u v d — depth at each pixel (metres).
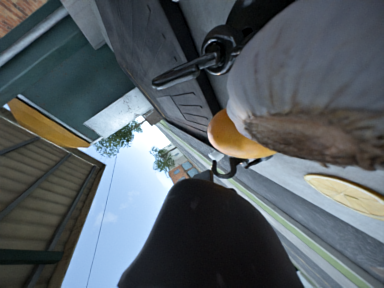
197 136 0.339
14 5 2.093
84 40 0.397
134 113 0.632
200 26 0.095
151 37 0.157
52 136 0.735
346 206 0.107
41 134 0.734
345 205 0.108
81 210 1.657
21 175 1.404
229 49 0.057
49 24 0.315
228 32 0.053
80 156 2.407
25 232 1.102
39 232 1.175
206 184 0.060
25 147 1.699
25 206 1.240
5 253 0.854
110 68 0.639
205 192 0.054
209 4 0.078
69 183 1.818
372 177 0.077
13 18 2.252
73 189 1.812
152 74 0.269
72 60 0.582
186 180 0.067
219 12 0.077
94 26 0.336
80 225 1.396
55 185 1.630
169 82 0.059
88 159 2.493
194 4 0.086
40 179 1.479
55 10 0.317
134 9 0.141
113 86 0.687
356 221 0.115
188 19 0.099
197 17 0.091
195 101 0.194
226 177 0.164
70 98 0.662
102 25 0.315
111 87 0.687
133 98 0.591
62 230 1.281
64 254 1.162
